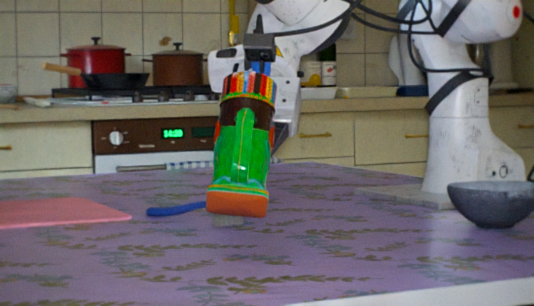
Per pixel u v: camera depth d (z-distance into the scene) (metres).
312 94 4.121
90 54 4.082
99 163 3.753
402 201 2.307
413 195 2.320
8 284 1.528
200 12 4.517
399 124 4.228
